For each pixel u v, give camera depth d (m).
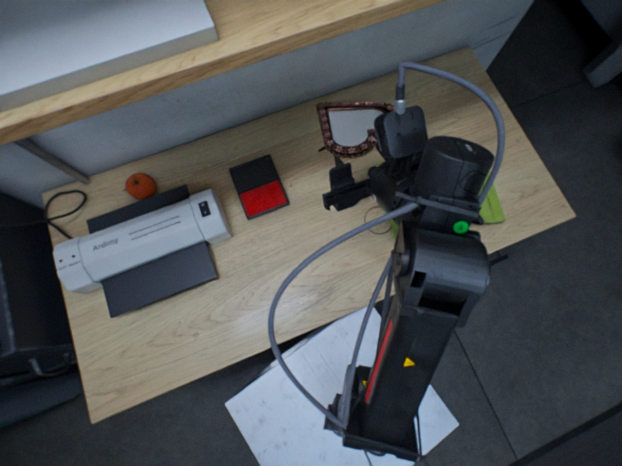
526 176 0.871
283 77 0.800
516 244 1.588
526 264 1.564
